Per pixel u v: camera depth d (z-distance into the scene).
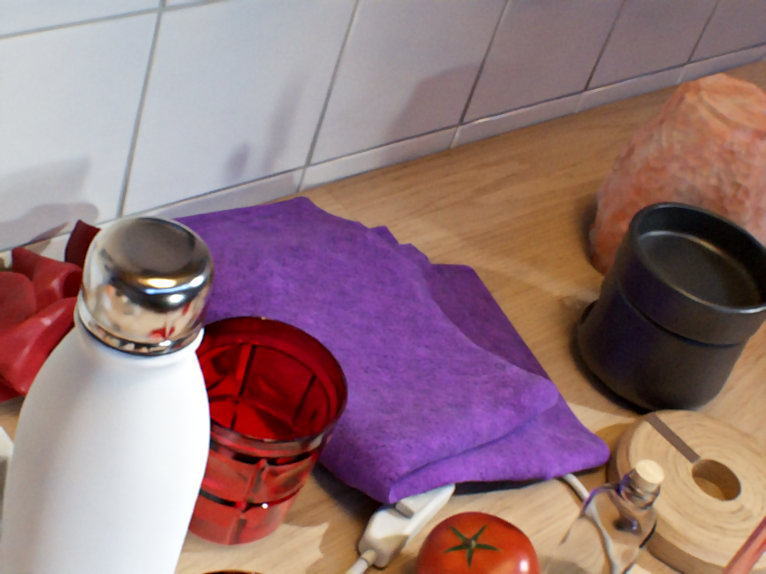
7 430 0.676
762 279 0.815
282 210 0.860
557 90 1.052
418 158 0.974
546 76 1.025
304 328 0.752
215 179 0.835
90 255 0.421
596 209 0.988
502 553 0.630
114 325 0.421
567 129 1.066
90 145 0.737
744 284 0.823
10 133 0.689
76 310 0.439
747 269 0.829
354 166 0.932
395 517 0.682
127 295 0.412
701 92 0.854
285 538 0.674
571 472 0.758
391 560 0.676
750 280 0.825
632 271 0.782
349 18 0.814
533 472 0.731
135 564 0.487
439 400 0.727
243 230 0.829
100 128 0.733
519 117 1.041
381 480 0.670
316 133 0.877
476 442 0.709
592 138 1.067
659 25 1.092
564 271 0.917
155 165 0.786
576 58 1.037
